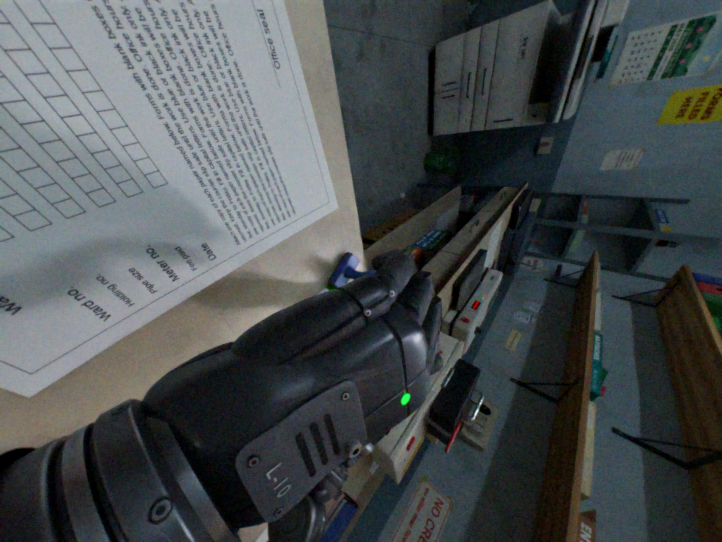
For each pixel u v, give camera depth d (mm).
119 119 124
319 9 185
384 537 672
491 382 1013
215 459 52
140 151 134
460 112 1620
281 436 60
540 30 1159
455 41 1421
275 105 184
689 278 1002
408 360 88
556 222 1529
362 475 711
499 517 665
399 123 1581
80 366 143
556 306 1305
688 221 1549
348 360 75
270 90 178
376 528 692
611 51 1174
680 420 762
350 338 79
